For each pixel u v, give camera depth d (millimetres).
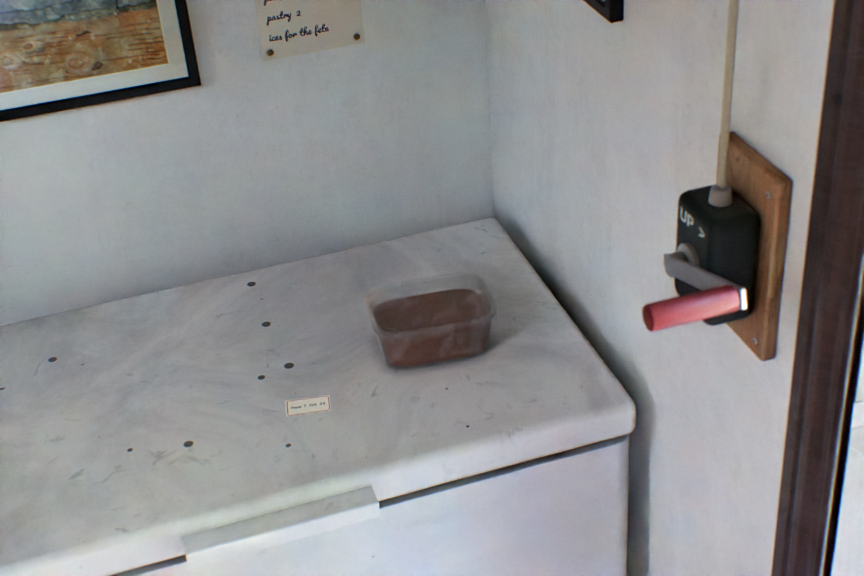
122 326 1961
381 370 1832
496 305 1948
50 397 1827
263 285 2032
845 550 1393
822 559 1399
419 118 2144
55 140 1968
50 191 2007
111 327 1961
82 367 1881
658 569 1905
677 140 1520
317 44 2019
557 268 2030
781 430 1437
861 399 1279
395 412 1753
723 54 1370
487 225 2142
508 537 1798
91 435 1752
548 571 1859
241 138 2062
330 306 1972
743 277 1358
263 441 1719
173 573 1640
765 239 1334
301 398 1790
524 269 2025
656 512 1860
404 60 2082
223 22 1956
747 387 1492
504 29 2015
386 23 2040
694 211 1348
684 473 1728
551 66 1857
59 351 1917
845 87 1134
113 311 1996
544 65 1883
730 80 1271
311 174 2134
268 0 1958
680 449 1722
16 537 1599
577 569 1876
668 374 1703
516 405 1750
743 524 1588
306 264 2075
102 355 1902
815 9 1188
